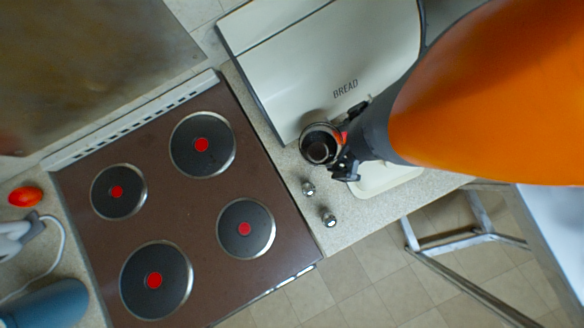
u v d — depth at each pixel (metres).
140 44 0.470
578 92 0.105
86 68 0.463
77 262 0.608
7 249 0.592
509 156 0.138
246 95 0.625
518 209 0.526
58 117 0.539
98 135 0.618
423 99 0.167
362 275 1.379
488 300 0.770
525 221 0.521
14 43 0.373
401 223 1.277
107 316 0.595
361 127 0.297
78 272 0.605
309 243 0.566
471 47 0.139
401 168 0.504
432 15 0.521
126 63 0.494
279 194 0.588
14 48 0.379
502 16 0.132
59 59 0.424
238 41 0.445
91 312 0.589
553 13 0.113
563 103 0.109
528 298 1.295
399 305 1.342
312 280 1.401
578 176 0.128
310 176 0.581
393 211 0.552
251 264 0.573
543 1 0.120
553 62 0.106
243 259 0.572
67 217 0.632
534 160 0.131
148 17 0.430
